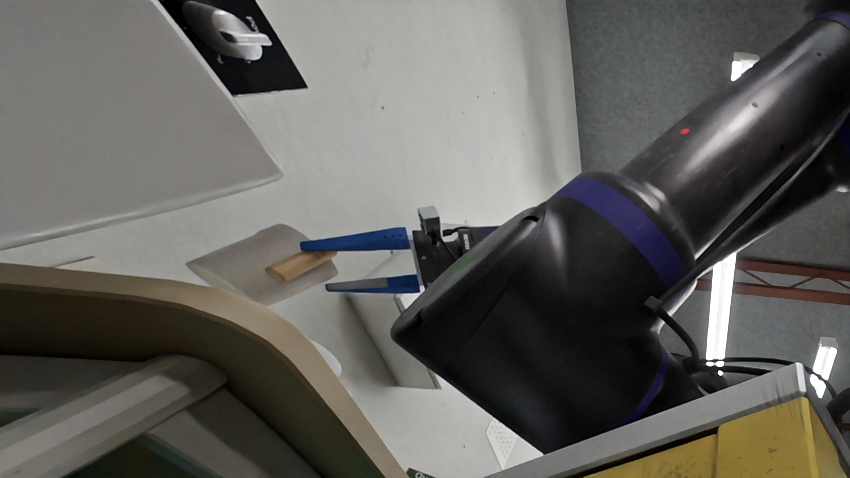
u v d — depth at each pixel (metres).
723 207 0.433
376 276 1.162
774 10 2.375
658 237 0.366
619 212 0.351
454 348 0.294
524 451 2.422
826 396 4.545
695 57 2.528
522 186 2.086
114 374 0.337
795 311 3.833
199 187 0.310
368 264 1.163
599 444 0.167
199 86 0.310
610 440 0.166
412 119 1.273
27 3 0.252
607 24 2.390
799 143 0.493
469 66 1.524
